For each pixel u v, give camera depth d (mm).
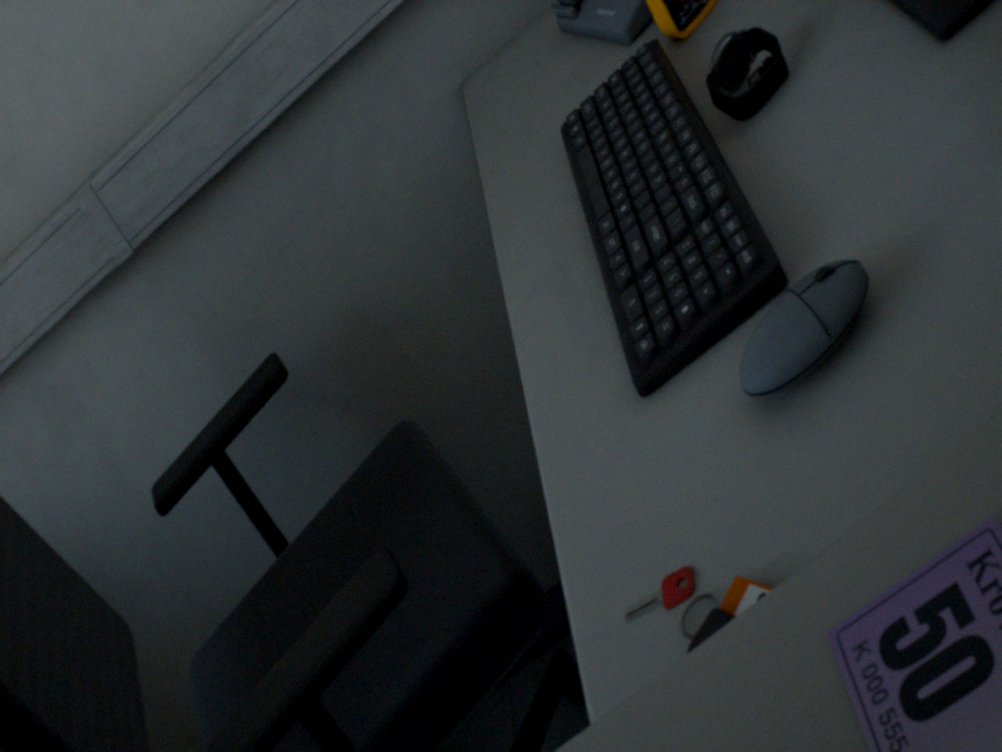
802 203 884
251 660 1479
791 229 872
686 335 846
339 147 1634
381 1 1523
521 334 1043
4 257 1664
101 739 1204
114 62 1583
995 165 760
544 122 1324
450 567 1330
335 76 1603
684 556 721
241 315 1707
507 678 1923
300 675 1080
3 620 1201
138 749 1268
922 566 384
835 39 1011
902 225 787
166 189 1590
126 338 1711
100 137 1615
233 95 1553
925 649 362
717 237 886
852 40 991
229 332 1715
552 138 1280
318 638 1102
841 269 751
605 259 1002
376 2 1523
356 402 1759
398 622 1325
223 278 1688
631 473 810
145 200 1594
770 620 415
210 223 1661
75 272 1622
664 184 1002
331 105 1615
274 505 1809
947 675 350
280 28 1528
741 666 410
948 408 653
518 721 1841
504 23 1590
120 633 1476
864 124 896
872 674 369
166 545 1825
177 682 1909
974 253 720
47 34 1567
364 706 1262
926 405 666
